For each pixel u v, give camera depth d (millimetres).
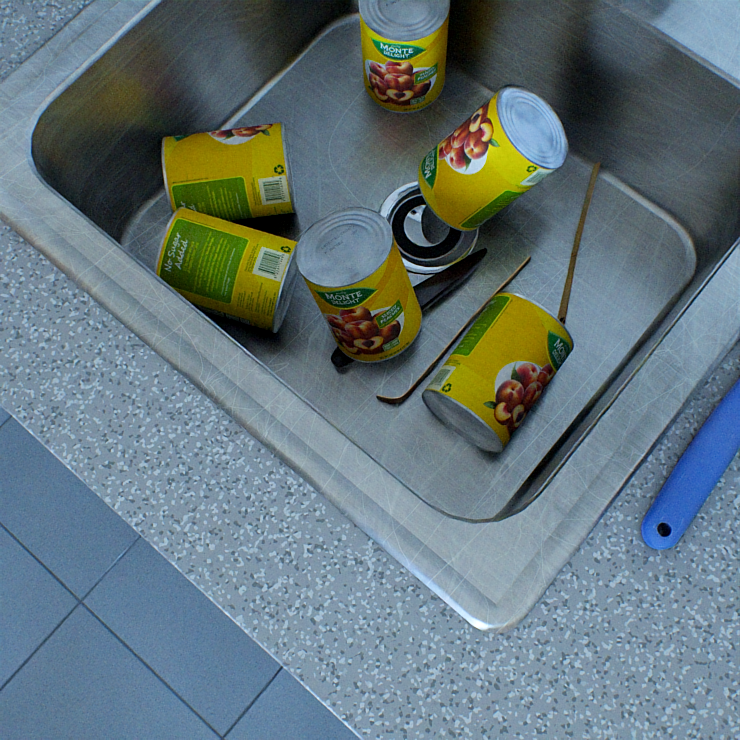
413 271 832
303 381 804
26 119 692
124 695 1432
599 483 593
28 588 1488
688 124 749
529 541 584
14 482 1543
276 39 872
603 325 813
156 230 853
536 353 732
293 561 586
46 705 1431
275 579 583
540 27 783
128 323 637
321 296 726
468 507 765
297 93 896
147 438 614
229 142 795
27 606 1479
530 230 844
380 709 557
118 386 626
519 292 825
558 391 795
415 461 779
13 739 1416
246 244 760
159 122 811
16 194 672
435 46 814
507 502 766
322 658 567
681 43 699
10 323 643
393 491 596
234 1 794
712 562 579
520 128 747
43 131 706
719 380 617
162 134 823
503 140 737
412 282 831
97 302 646
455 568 580
